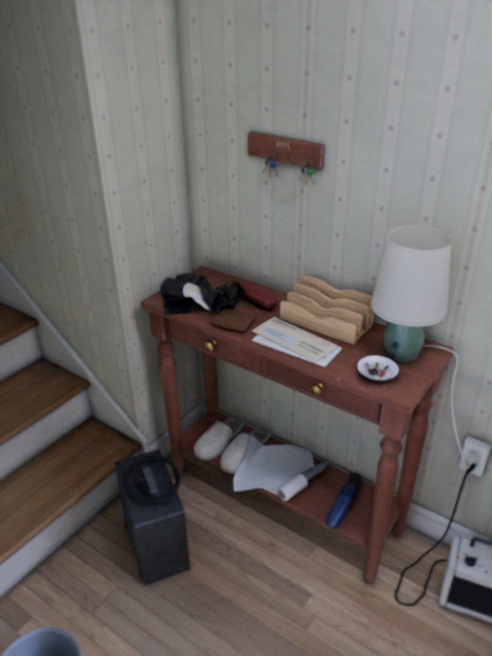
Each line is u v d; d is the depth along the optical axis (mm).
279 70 1647
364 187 1656
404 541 2095
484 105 1381
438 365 1629
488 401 1731
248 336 1761
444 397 1816
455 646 1778
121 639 1807
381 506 1736
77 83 1609
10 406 2150
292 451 2236
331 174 1698
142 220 1921
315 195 1762
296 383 1733
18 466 2148
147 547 1862
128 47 1660
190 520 2181
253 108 1752
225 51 1721
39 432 2181
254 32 1640
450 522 1894
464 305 1639
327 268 1856
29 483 2089
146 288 2041
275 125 1734
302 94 1639
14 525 1936
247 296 1917
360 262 1775
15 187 2010
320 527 2150
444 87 1415
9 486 2078
